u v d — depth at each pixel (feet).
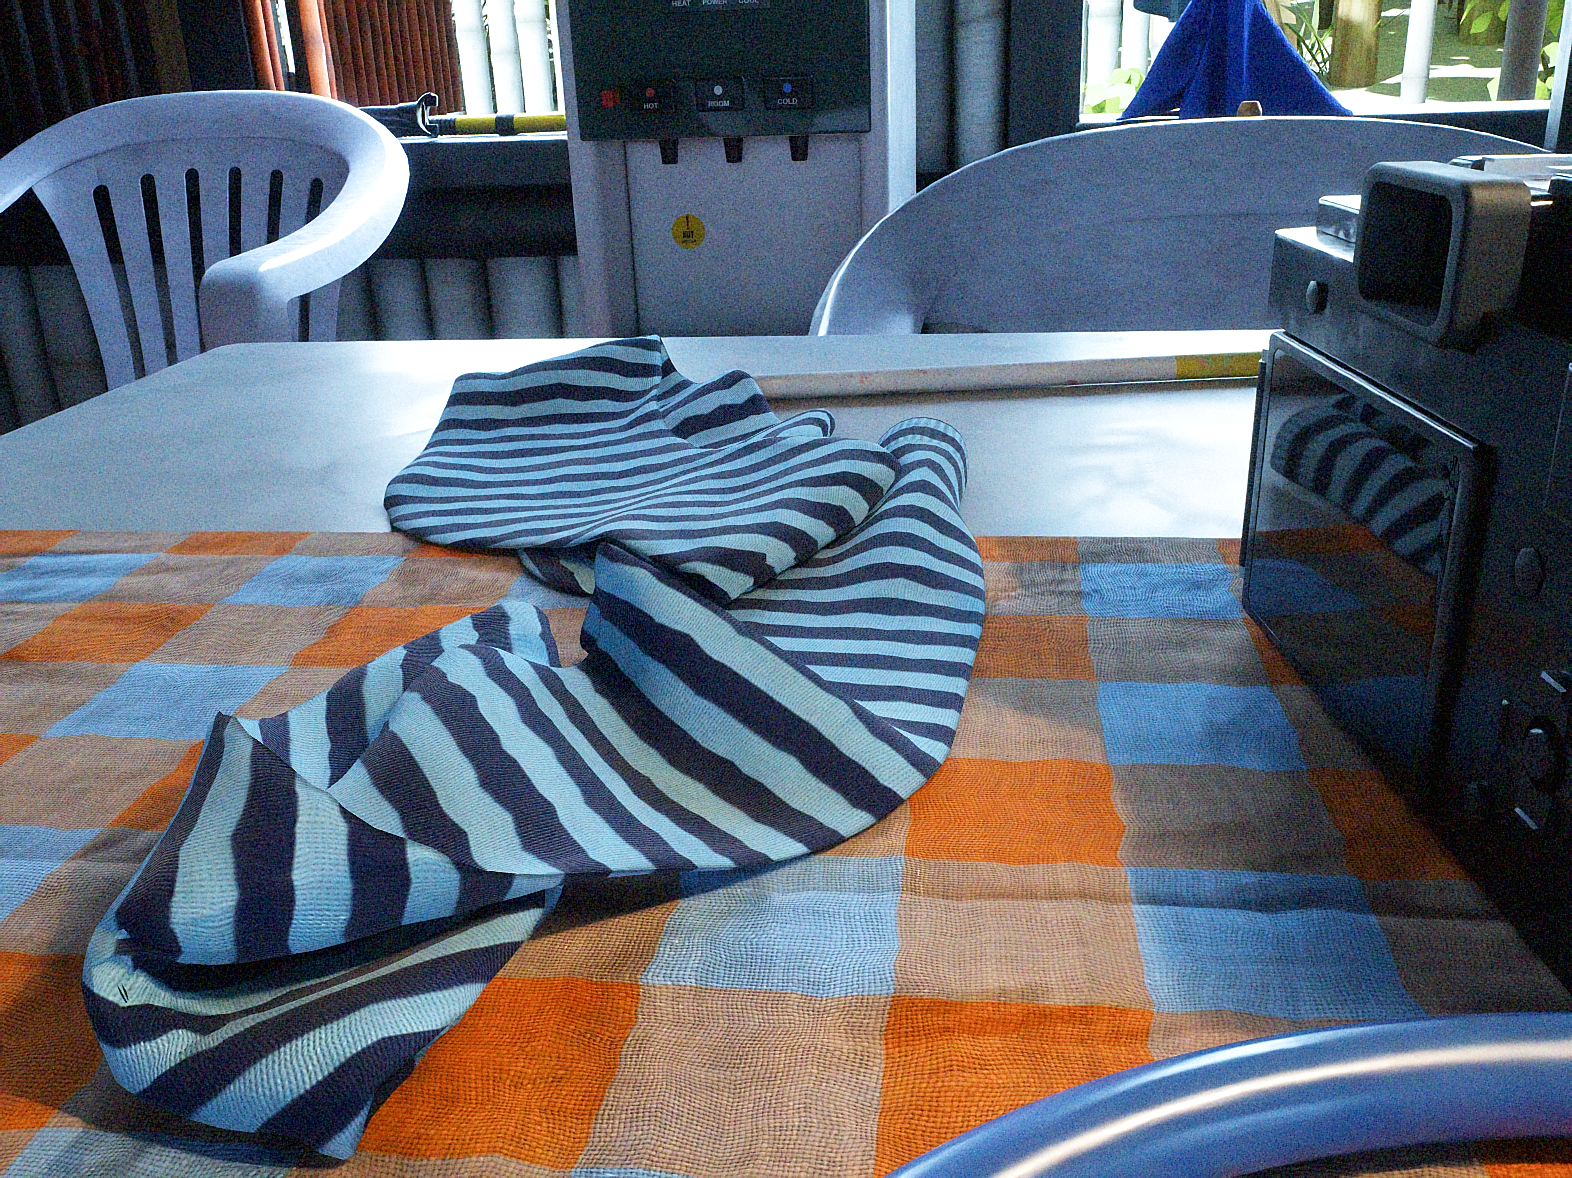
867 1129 0.494
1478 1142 0.477
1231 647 0.866
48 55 6.445
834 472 1.054
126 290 6.503
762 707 0.727
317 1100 0.481
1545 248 0.590
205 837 0.539
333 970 0.565
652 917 0.618
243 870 0.528
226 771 0.566
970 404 1.472
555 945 0.603
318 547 1.111
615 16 4.354
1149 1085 0.451
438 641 0.848
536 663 0.800
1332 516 0.744
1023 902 0.617
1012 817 0.686
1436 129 2.743
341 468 1.335
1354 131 2.767
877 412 1.455
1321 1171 0.468
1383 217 0.674
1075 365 1.515
